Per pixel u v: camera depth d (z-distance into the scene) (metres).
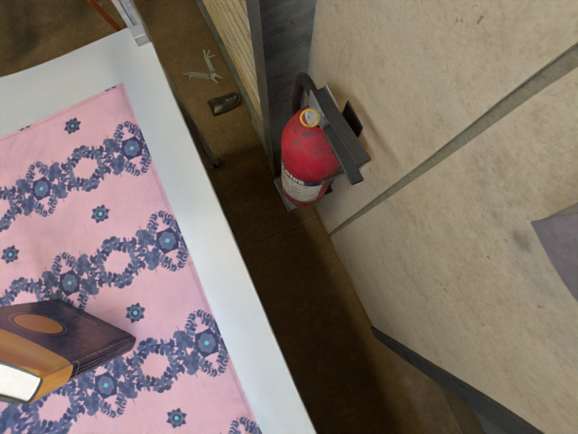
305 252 1.397
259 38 0.596
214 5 1.212
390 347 1.129
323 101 0.485
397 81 0.426
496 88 0.279
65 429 0.537
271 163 1.329
